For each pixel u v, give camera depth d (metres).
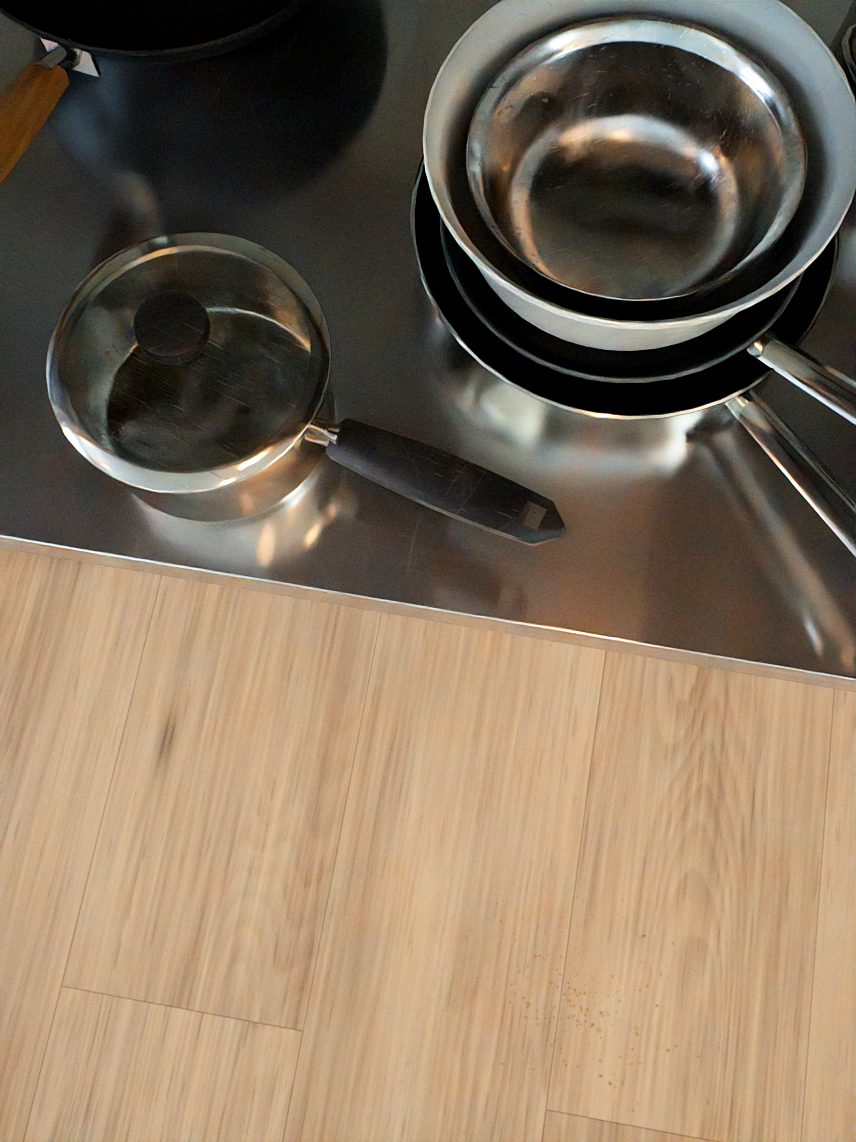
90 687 0.822
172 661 0.828
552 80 0.627
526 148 0.652
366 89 0.722
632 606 0.629
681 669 0.826
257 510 0.628
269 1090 0.749
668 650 0.625
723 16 0.604
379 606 0.647
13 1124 0.743
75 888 0.784
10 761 0.808
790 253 0.583
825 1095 0.748
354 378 0.667
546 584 0.633
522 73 0.610
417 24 0.736
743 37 0.606
